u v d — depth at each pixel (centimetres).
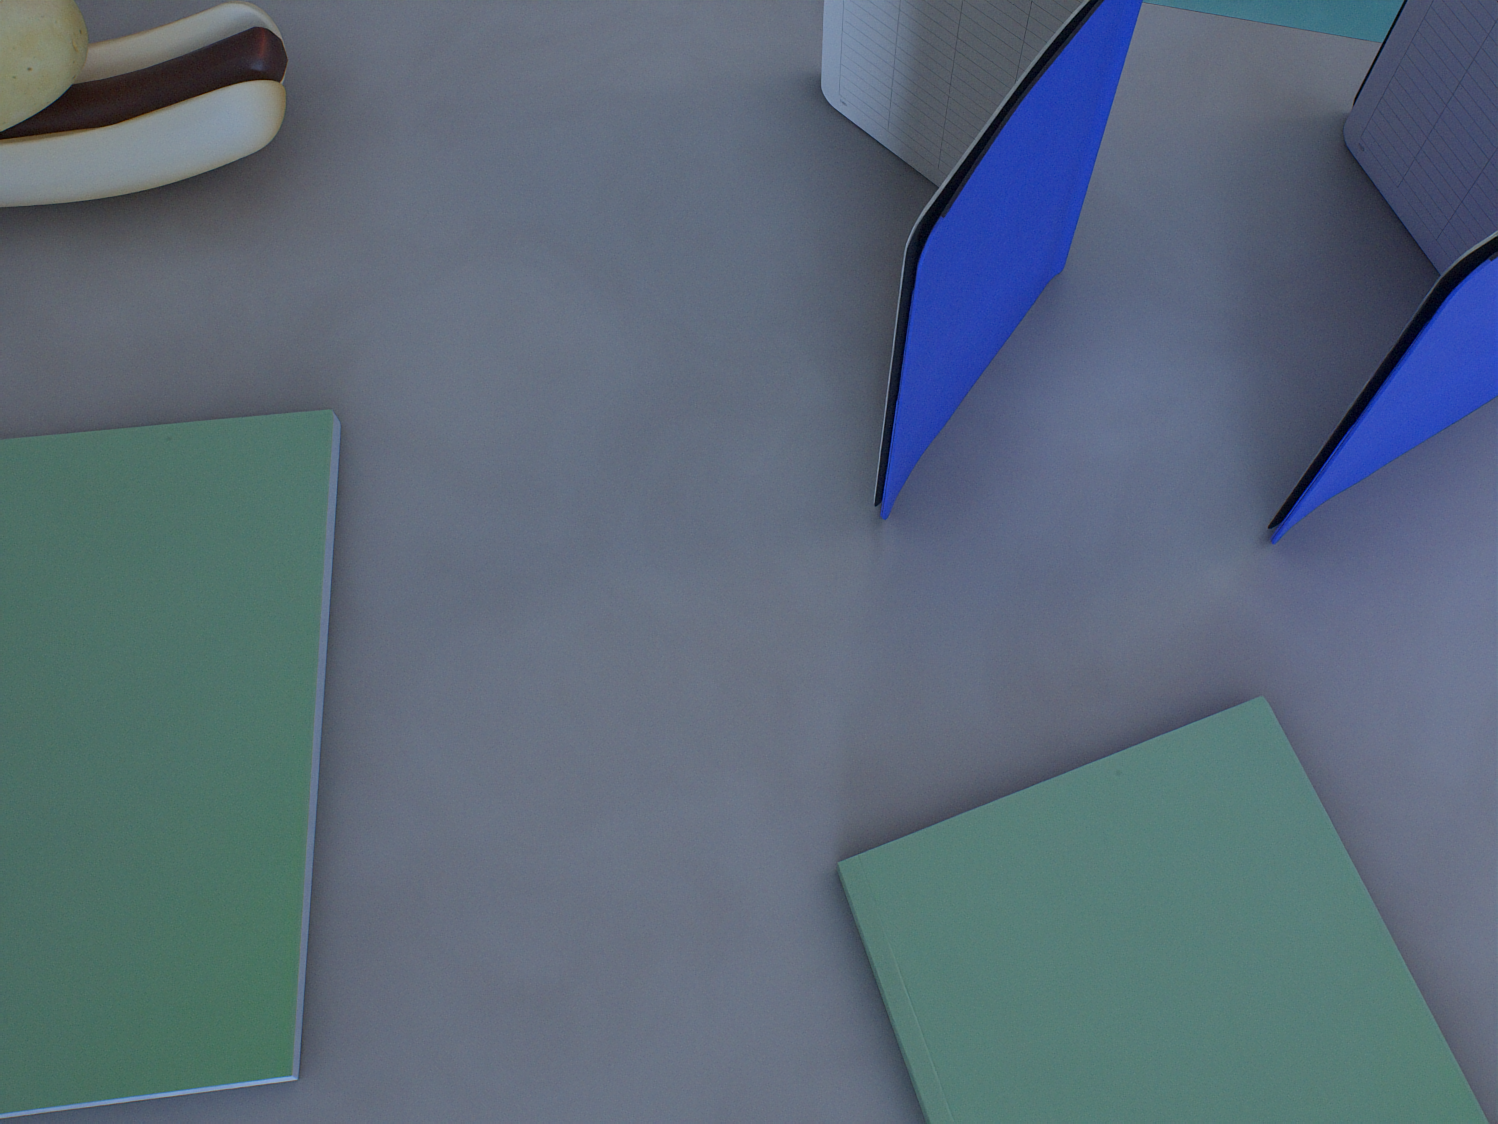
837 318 57.5
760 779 48.4
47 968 43.9
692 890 46.6
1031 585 52.1
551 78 63.1
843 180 60.9
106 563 50.3
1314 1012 44.3
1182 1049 43.7
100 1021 43.2
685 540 52.6
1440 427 55.1
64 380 55.0
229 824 46.1
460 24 64.5
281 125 61.4
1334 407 56.2
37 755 47.0
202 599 49.8
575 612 51.1
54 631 49.1
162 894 45.0
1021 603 51.8
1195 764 48.0
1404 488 54.5
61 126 56.8
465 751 48.5
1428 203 58.5
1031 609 51.7
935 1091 43.0
